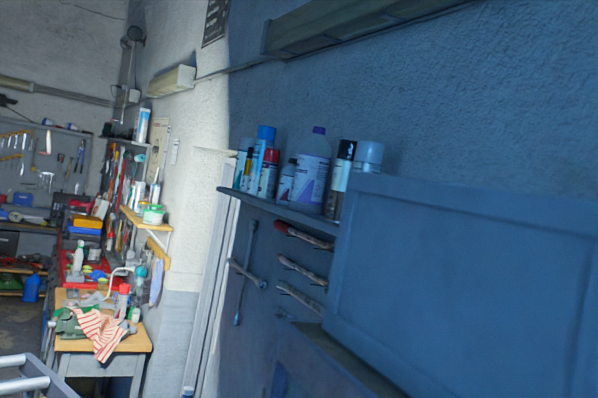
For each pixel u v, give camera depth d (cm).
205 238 329.0
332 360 65.4
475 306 51.4
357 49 156.0
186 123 345.7
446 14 122.4
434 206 58.2
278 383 81.3
